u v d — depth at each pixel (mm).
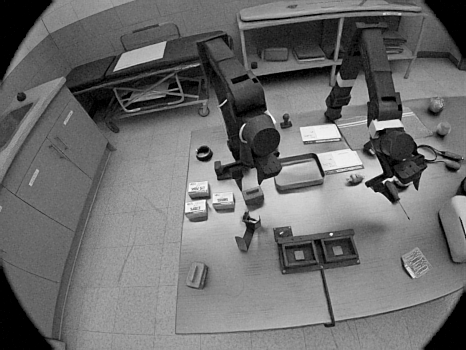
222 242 687
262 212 726
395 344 1045
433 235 591
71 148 1703
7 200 1102
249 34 2352
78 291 1492
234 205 757
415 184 568
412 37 2358
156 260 1563
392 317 1134
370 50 512
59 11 1898
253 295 586
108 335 1294
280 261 620
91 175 1909
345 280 570
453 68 2384
